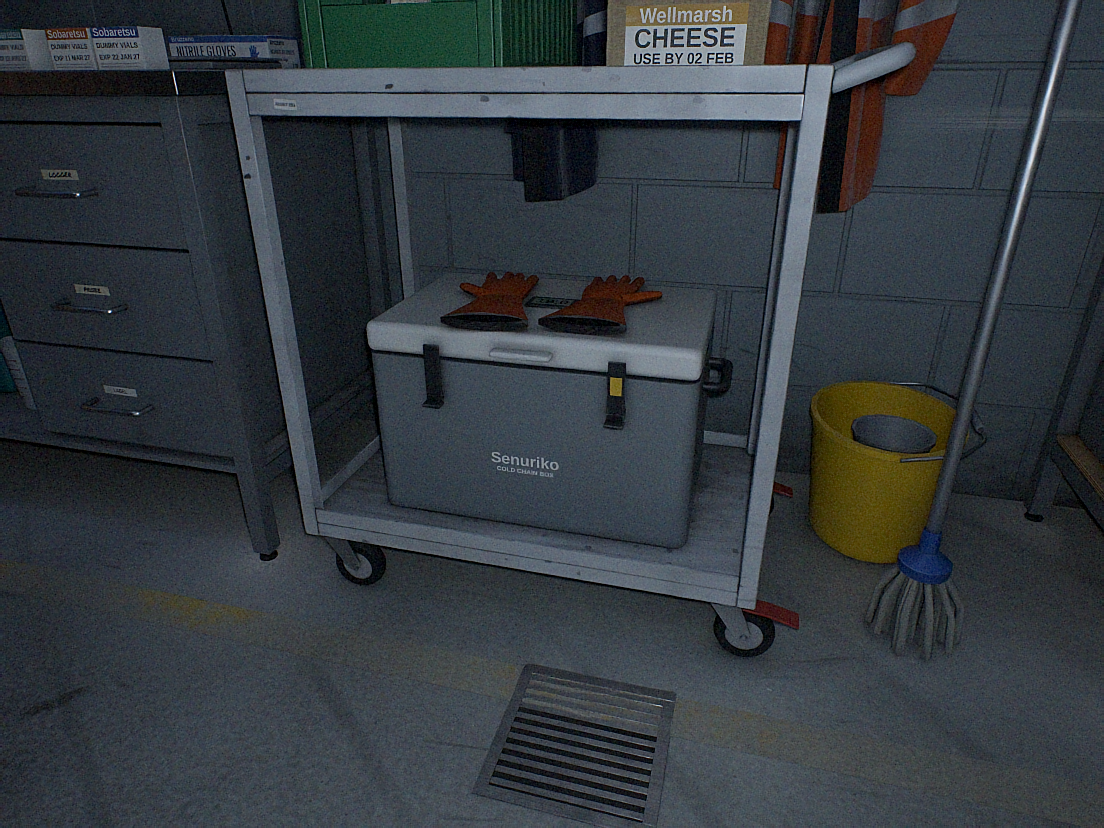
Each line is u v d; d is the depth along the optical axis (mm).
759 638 1187
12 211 1274
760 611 1167
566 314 1142
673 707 1118
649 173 1575
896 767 1021
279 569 1439
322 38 1012
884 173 1453
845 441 1349
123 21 1761
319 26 1006
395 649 1236
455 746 1058
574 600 1349
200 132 1200
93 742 1067
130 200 1197
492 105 924
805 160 851
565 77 885
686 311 1249
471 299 1322
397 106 957
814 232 1533
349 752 1049
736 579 1115
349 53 1011
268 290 1130
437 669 1194
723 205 1560
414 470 1305
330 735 1076
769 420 995
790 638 1256
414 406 1248
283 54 1558
